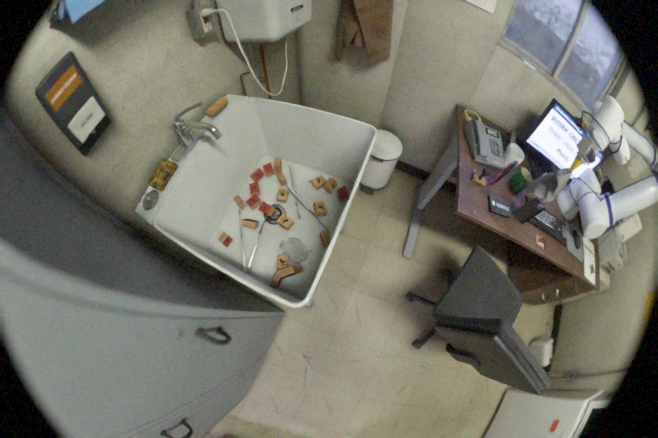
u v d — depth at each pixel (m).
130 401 0.137
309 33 0.914
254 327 0.660
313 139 0.789
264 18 0.443
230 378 0.565
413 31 0.709
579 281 0.561
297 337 1.135
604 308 0.441
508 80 0.648
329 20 0.810
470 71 0.740
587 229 0.447
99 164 0.349
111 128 0.347
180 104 0.549
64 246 0.107
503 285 0.791
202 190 0.671
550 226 0.615
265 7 0.408
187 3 0.331
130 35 0.250
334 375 1.036
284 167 0.947
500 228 0.635
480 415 0.793
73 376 0.059
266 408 0.927
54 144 0.189
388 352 1.089
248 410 0.911
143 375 0.175
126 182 0.462
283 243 0.803
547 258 0.585
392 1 0.572
